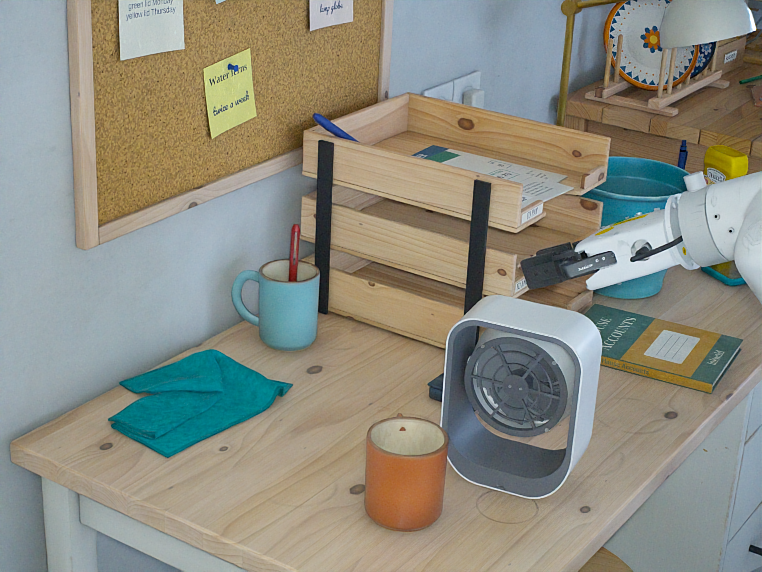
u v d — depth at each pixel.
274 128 1.845
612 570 1.887
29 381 1.595
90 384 1.685
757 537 2.174
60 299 1.603
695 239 1.319
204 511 1.458
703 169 2.448
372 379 1.749
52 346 1.612
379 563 1.388
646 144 2.495
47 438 1.579
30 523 1.659
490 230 1.957
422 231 1.791
